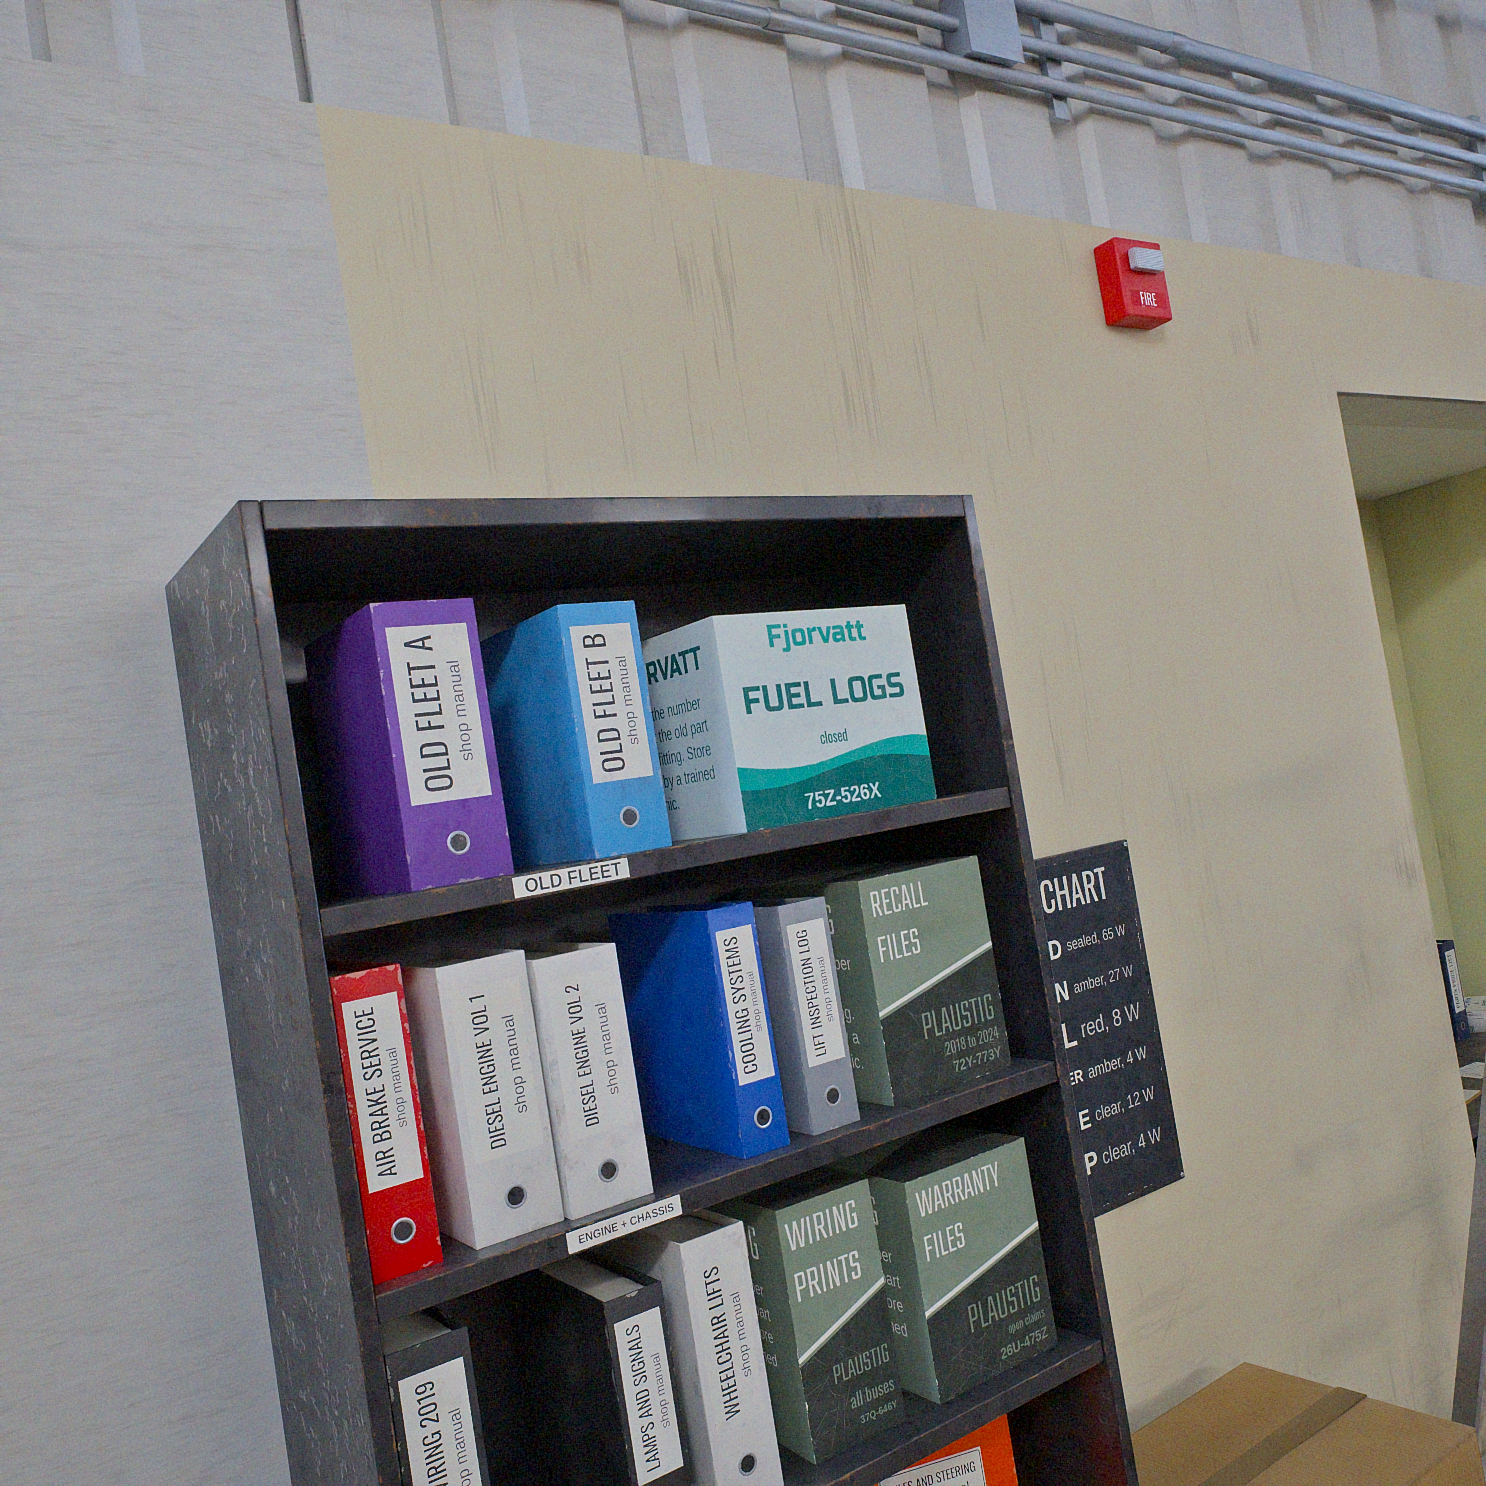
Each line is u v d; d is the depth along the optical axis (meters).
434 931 1.623
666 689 1.617
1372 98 3.014
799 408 2.055
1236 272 2.723
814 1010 1.529
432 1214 1.266
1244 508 2.639
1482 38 3.437
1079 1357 1.647
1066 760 2.279
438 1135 1.341
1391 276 3.049
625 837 1.429
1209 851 2.453
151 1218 1.431
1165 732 2.427
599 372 1.867
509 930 1.676
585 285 1.873
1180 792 2.429
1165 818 2.398
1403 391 3.016
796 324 2.073
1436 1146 2.726
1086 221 2.518
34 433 1.464
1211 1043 2.391
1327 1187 2.519
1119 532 2.426
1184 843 2.418
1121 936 2.279
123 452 1.512
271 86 1.660
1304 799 2.629
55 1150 1.390
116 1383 1.394
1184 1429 2.044
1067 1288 1.710
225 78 1.629
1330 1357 2.463
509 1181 1.312
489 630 1.711
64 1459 1.361
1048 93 2.457
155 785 1.487
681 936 1.518
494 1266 1.261
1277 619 2.653
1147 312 2.461
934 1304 1.581
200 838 1.498
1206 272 2.667
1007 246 2.358
